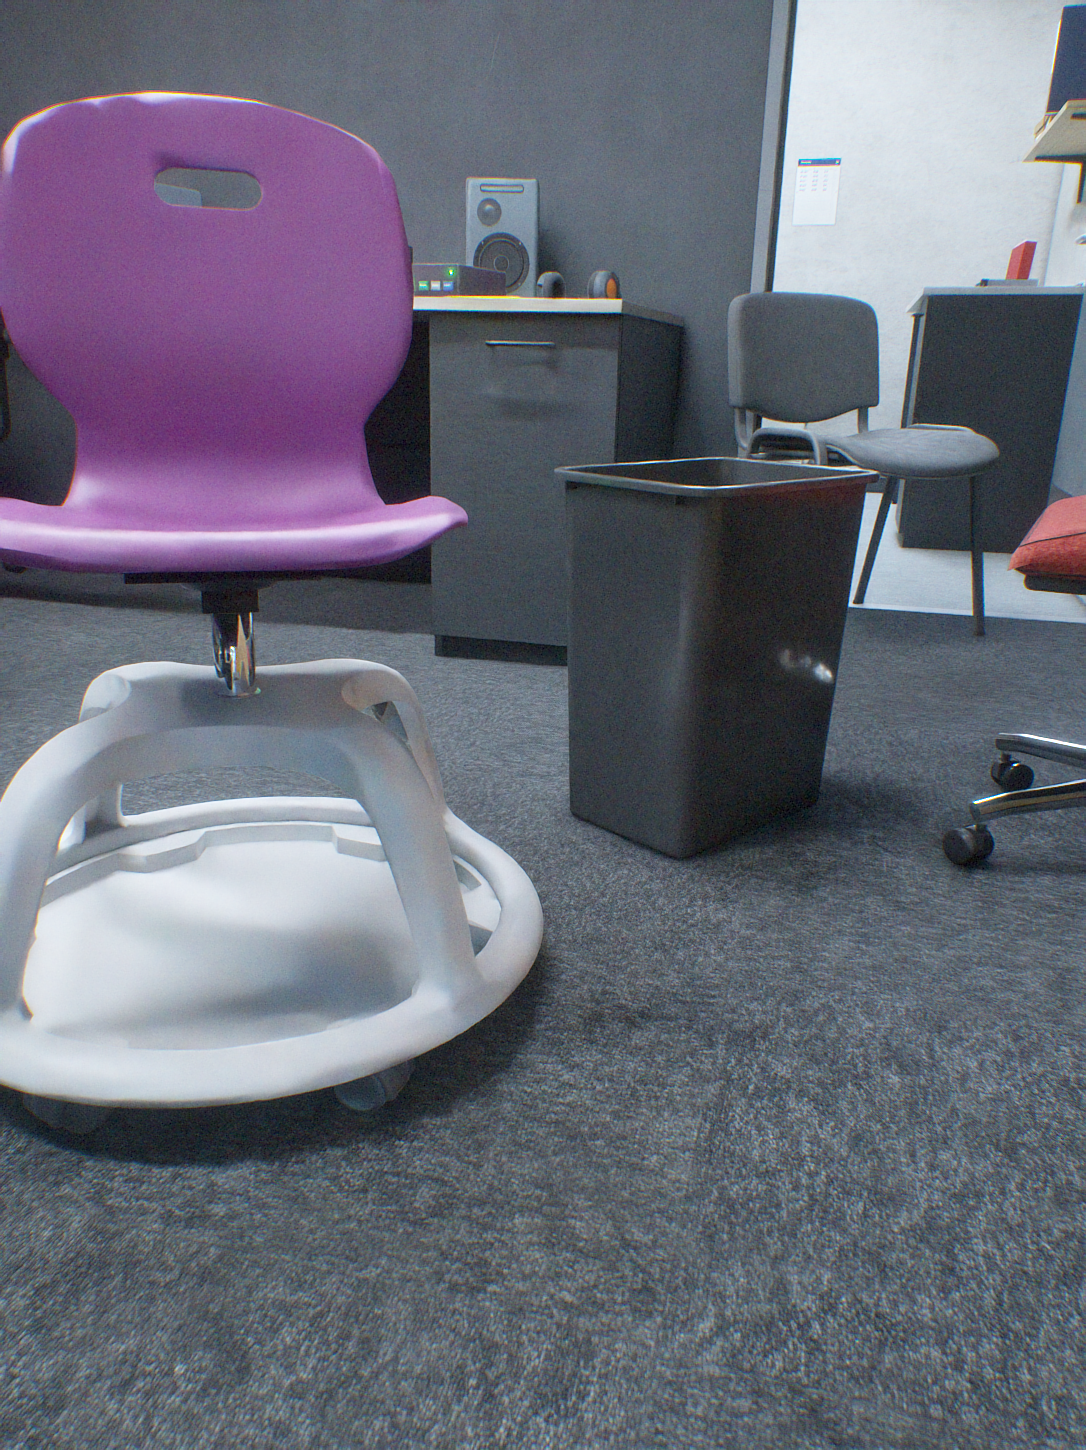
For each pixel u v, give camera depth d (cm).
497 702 218.1
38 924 122.7
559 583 236.7
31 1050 93.0
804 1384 74.3
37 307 110.8
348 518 115.0
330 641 261.3
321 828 144.4
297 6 295.1
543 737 198.5
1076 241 355.0
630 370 232.0
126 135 112.3
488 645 248.2
